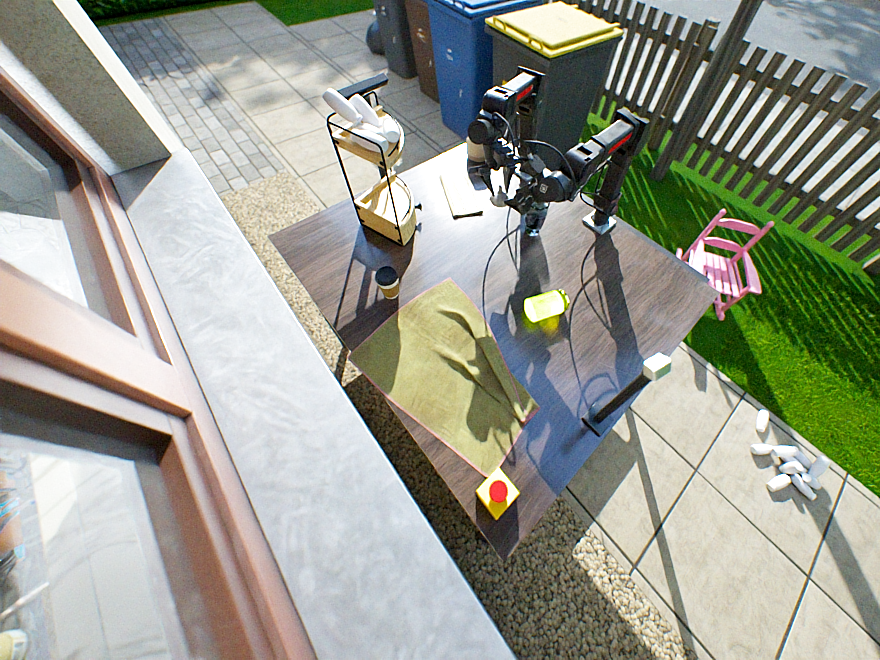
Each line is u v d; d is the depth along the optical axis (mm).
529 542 1452
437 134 3146
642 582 1401
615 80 3080
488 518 782
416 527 626
